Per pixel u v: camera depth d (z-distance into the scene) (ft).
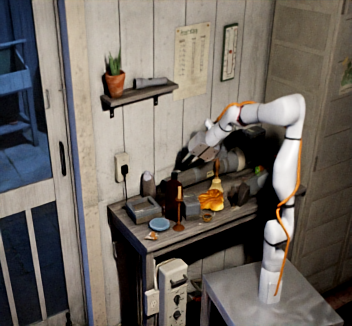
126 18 6.977
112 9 6.832
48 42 6.942
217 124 6.865
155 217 7.736
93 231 8.326
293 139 5.806
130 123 7.779
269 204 7.854
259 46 8.180
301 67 7.678
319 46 7.257
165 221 7.565
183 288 7.995
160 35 7.320
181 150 8.457
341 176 8.394
